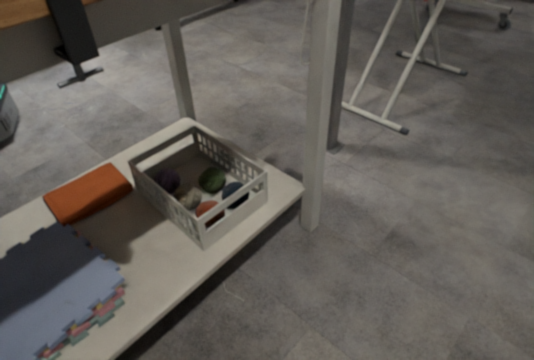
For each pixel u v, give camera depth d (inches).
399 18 102.78
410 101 72.16
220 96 74.65
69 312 31.76
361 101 72.44
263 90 76.06
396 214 51.43
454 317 40.64
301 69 82.31
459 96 73.18
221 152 45.88
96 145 63.77
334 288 43.40
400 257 46.34
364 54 87.14
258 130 66.12
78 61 16.28
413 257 46.31
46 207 43.69
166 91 76.42
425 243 47.82
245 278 44.55
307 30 97.84
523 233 48.72
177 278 36.52
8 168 59.82
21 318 31.45
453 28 97.23
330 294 42.86
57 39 16.89
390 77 79.07
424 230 49.34
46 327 30.84
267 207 43.10
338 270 45.14
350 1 46.71
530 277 44.03
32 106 73.13
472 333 39.34
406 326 40.00
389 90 75.24
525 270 44.72
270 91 75.72
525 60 83.67
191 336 39.60
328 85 36.00
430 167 58.30
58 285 33.66
